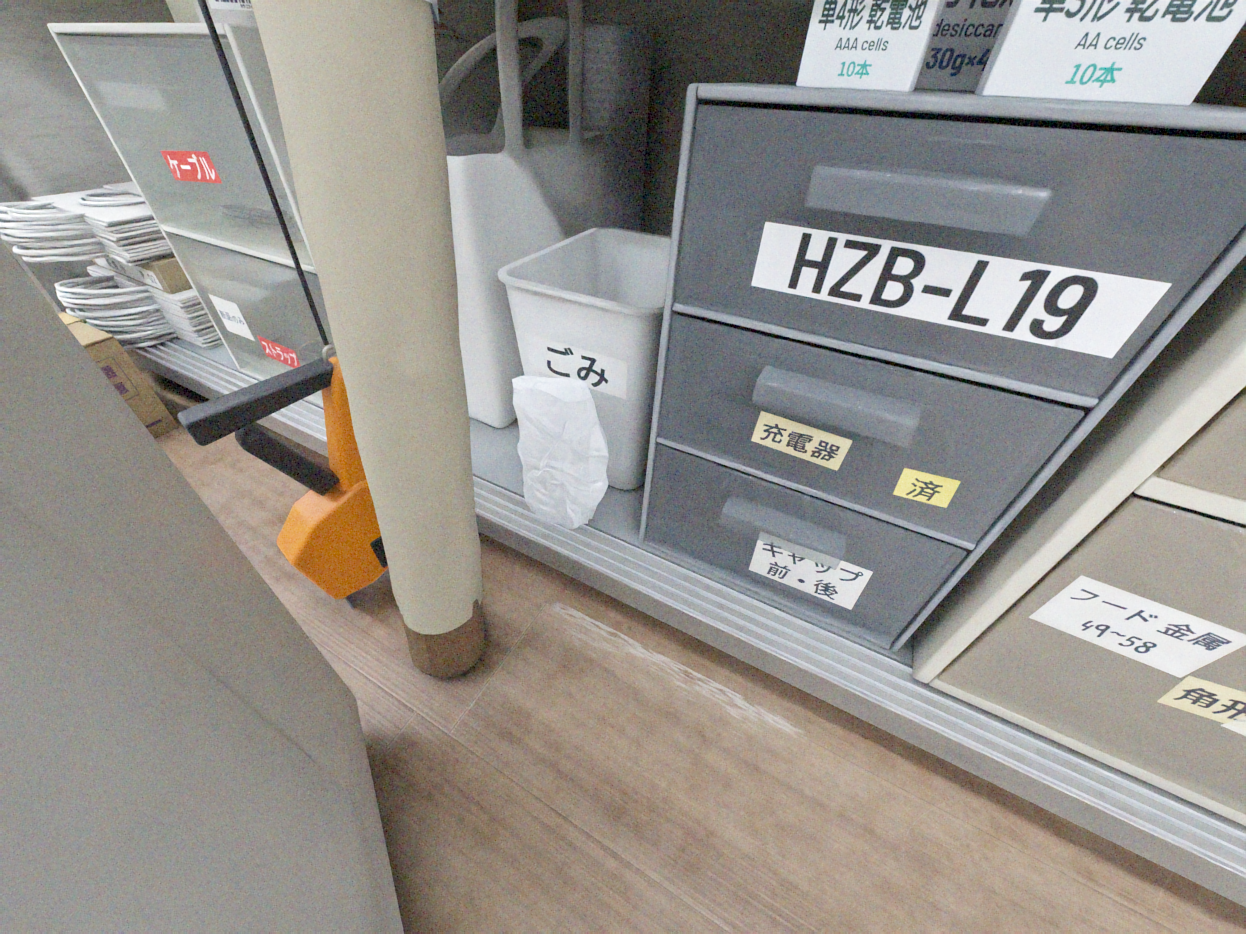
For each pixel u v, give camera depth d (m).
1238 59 0.252
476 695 0.433
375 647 0.465
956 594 0.347
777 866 0.346
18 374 0.135
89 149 0.788
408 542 0.331
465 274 0.478
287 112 0.201
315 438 0.592
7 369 0.131
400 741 0.402
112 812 0.105
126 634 0.131
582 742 0.405
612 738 0.409
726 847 0.353
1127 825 0.307
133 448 0.183
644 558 0.458
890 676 0.371
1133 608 0.257
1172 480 0.218
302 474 0.389
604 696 0.436
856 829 0.364
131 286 0.738
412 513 0.316
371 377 0.262
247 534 0.570
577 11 0.463
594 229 0.537
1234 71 0.251
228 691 0.175
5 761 0.086
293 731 0.230
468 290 0.489
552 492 0.446
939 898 0.335
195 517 0.214
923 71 0.300
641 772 0.390
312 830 0.199
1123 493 0.229
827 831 0.363
